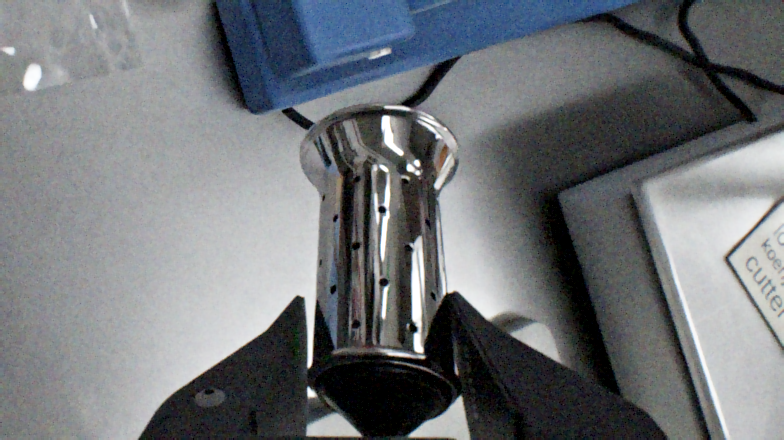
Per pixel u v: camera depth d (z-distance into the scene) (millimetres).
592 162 527
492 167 504
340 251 190
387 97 488
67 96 430
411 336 168
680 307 418
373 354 164
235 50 436
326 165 216
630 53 549
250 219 452
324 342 176
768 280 433
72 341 414
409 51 426
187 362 430
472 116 504
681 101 557
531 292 500
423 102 495
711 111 564
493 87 512
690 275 421
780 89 574
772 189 446
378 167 203
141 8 449
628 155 537
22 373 405
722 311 424
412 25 364
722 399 416
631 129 541
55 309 414
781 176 449
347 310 176
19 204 415
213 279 441
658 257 422
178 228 439
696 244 425
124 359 421
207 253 442
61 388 409
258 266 449
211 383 145
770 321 430
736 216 436
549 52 529
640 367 467
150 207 435
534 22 454
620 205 445
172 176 441
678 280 418
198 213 443
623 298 464
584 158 526
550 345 479
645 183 421
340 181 207
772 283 434
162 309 430
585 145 528
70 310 416
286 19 361
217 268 442
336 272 186
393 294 175
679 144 551
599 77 538
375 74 420
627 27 543
